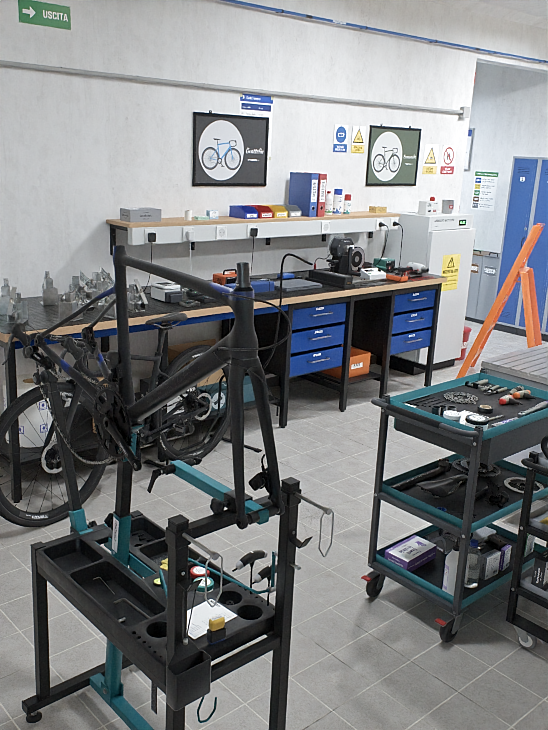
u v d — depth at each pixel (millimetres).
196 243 5171
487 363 4093
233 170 5226
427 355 6060
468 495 2782
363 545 3650
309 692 2661
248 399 4975
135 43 4544
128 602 2154
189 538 1691
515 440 2902
